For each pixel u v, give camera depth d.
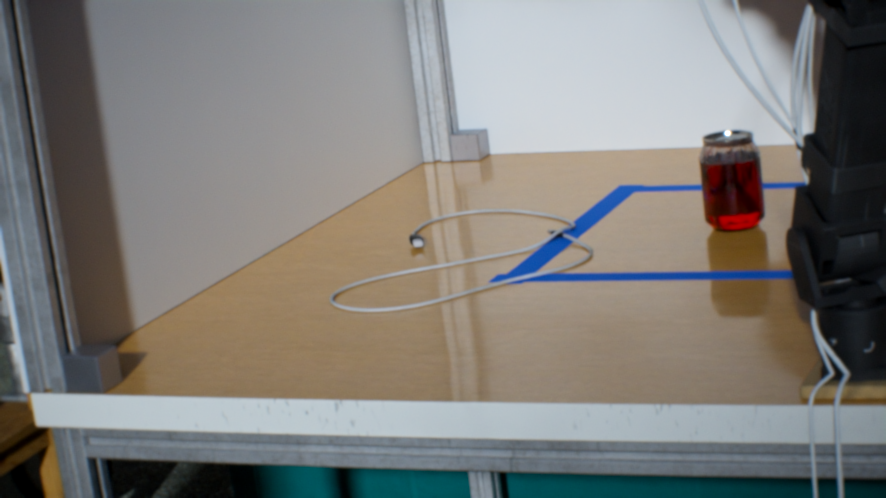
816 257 1.601
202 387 1.841
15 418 3.183
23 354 1.873
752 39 2.549
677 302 1.933
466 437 1.723
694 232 2.187
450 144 2.701
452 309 2.001
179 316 2.093
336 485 3.002
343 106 2.502
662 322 1.874
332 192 2.472
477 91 2.707
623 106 2.637
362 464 1.780
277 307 2.084
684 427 1.647
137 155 2.066
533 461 1.717
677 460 1.673
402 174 2.659
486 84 2.699
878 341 1.599
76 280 1.960
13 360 3.532
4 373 4.548
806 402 1.610
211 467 3.775
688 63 2.589
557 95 2.667
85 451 1.891
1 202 1.837
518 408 1.698
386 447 1.775
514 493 2.904
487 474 2.806
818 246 1.593
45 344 1.860
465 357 1.840
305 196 2.407
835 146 1.540
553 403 1.685
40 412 1.884
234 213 2.250
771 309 1.873
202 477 3.726
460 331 1.923
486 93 2.703
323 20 2.455
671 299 1.945
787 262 2.025
